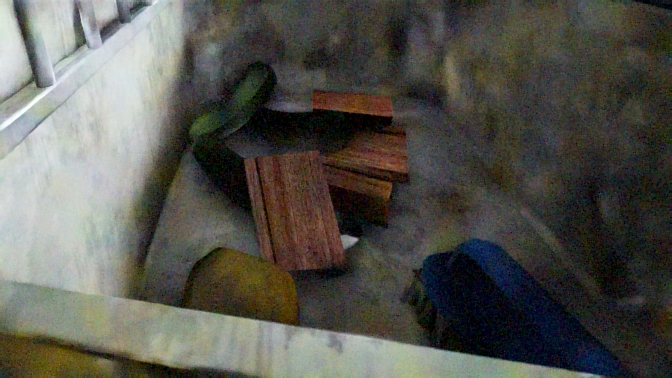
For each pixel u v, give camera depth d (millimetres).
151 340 81
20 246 196
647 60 243
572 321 193
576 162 299
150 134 393
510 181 381
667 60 231
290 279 280
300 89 611
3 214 187
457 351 253
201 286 272
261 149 493
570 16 304
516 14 371
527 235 331
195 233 372
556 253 312
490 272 226
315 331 80
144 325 85
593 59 283
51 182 226
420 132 491
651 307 241
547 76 330
